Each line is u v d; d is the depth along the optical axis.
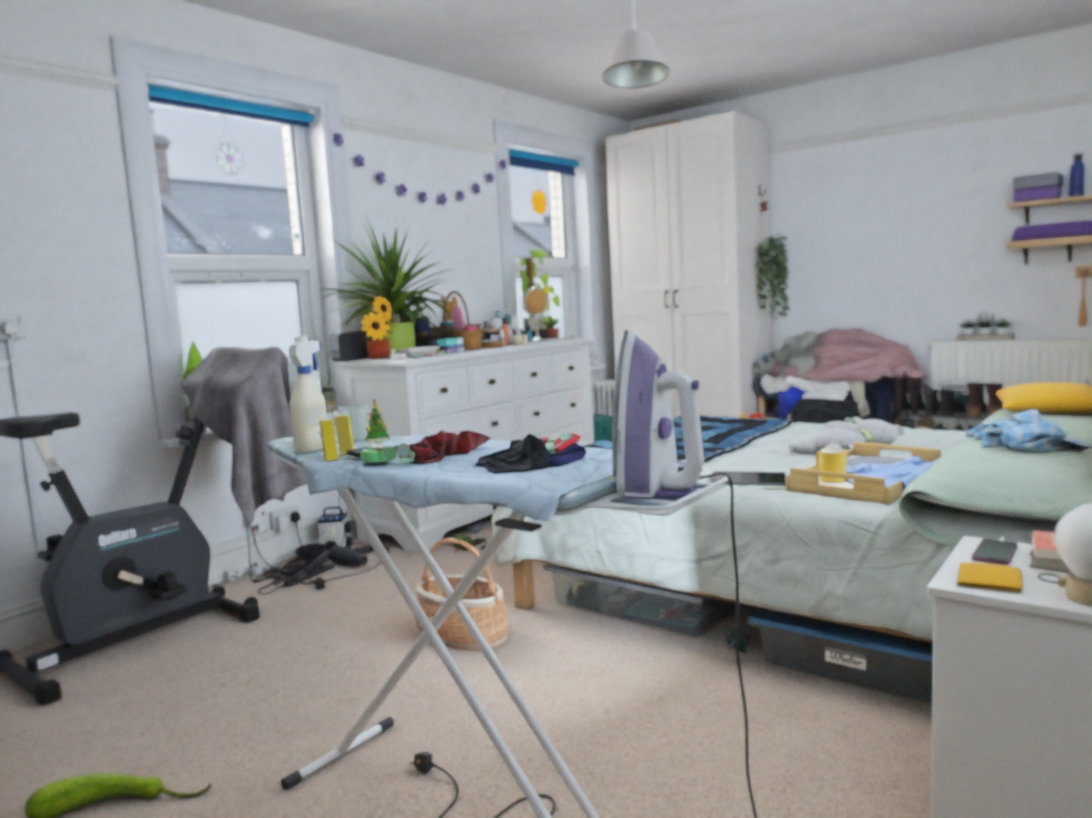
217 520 3.629
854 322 5.424
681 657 2.629
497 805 1.909
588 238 5.874
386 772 2.070
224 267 3.740
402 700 2.444
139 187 3.275
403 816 1.887
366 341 4.012
